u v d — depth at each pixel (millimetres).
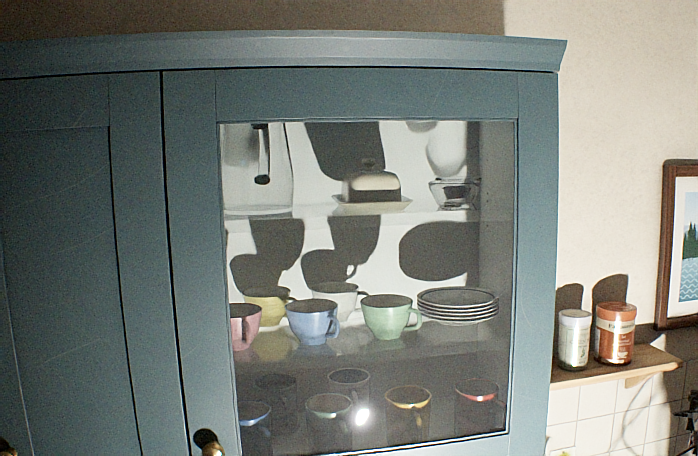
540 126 842
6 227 728
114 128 732
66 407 775
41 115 711
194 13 1018
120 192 745
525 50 806
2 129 703
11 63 686
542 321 887
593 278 1245
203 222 771
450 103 812
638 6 1181
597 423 1295
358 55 774
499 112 828
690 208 1260
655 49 1203
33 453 766
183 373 793
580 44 1166
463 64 806
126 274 760
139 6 997
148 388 786
